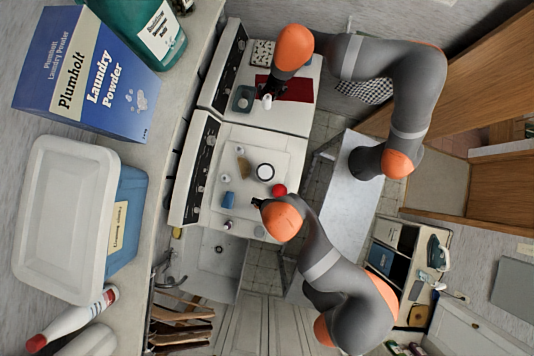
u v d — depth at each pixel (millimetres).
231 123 1074
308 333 1376
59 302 405
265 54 1062
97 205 283
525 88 712
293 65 522
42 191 289
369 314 364
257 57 1060
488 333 750
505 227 878
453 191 1985
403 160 614
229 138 1069
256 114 1077
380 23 788
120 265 366
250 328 1326
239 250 1399
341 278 419
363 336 338
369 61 401
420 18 692
